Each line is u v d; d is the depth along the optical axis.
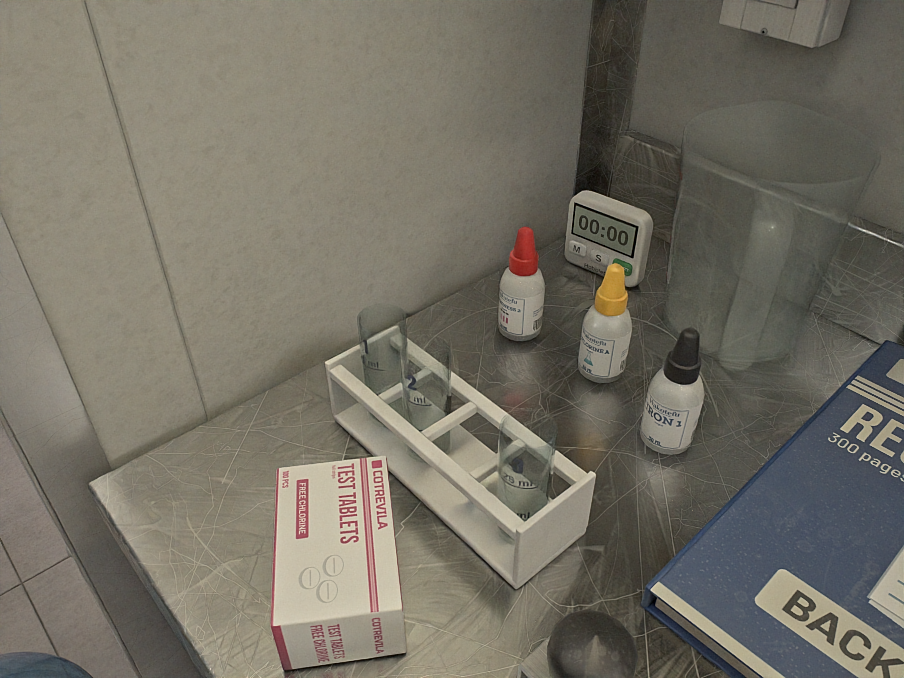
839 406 0.480
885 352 0.521
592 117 0.670
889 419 0.471
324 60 0.466
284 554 0.370
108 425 0.487
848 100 0.516
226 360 0.526
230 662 0.370
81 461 0.482
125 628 0.580
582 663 0.264
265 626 0.385
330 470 0.411
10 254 0.393
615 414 0.501
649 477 0.459
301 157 0.489
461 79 0.549
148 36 0.391
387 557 0.368
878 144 0.513
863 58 0.497
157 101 0.410
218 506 0.444
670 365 0.439
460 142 0.578
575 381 0.527
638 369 0.536
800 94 0.539
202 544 0.423
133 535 0.428
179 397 0.514
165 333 0.483
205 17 0.406
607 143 0.689
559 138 0.656
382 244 0.574
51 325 0.430
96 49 0.378
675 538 0.425
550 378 0.529
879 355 0.519
